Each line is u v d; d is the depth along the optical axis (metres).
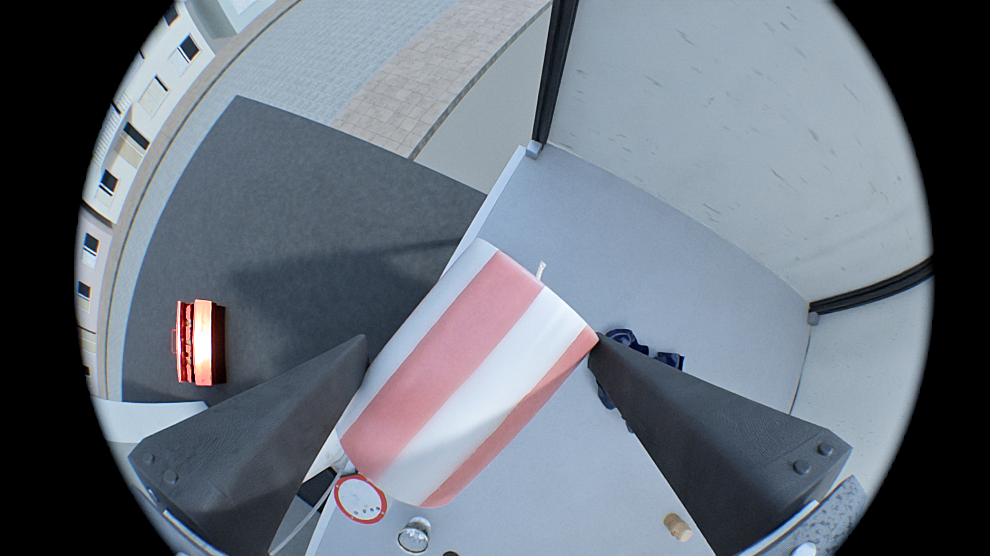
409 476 0.099
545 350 0.104
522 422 0.113
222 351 1.442
